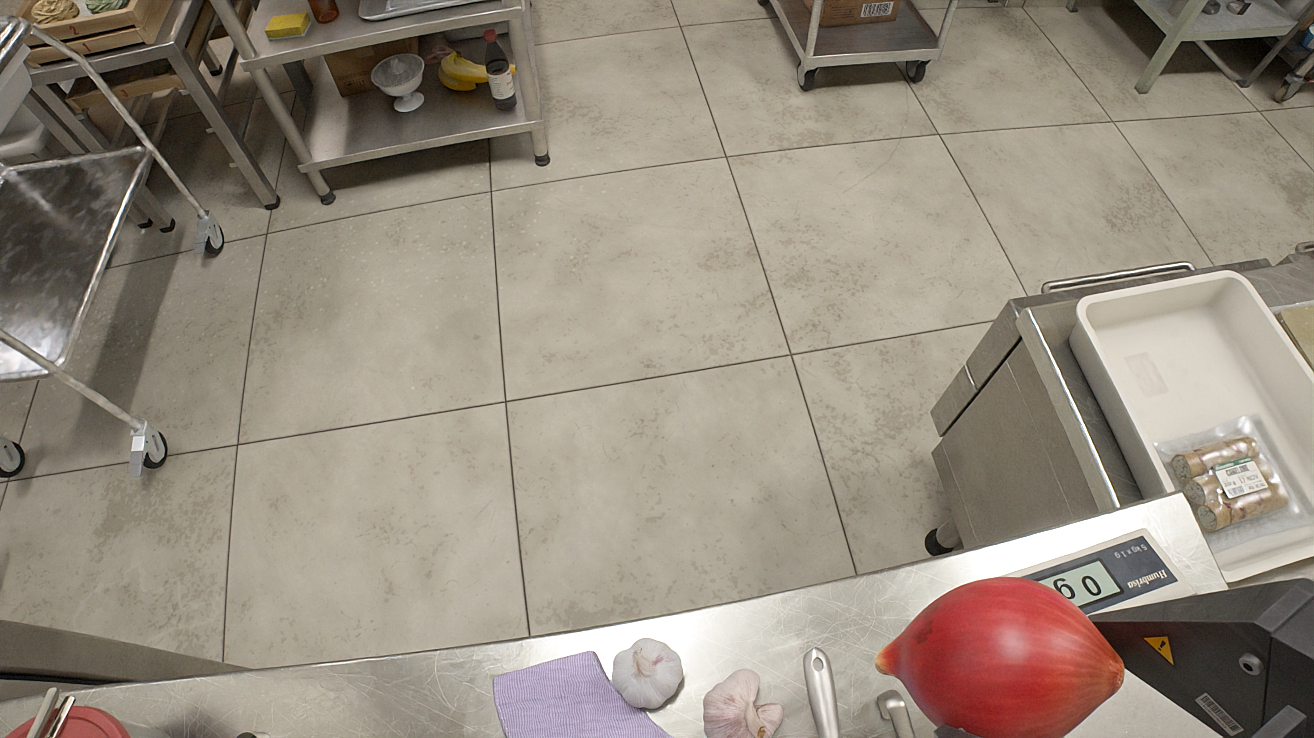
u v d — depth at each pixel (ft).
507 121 5.915
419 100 6.072
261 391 5.259
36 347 4.050
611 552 4.622
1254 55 7.445
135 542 4.626
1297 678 0.545
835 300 5.598
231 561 4.571
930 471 4.860
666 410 5.138
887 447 4.961
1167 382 2.610
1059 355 2.694
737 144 6.495
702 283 5.696
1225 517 2.225
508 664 1.678
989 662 0.753
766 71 7.049
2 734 1.559
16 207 4.723
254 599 4.439
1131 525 1.812
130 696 1.609
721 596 4.465
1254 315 2.583
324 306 5.656
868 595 1.750
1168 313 2.762
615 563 4.585
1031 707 0.724
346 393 5.242
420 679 1.656
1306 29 6.818
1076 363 2.674
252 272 5.864
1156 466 2.220
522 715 1.583
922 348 5.365
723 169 6.331
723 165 6.357
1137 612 0.751
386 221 6.106
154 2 4.548
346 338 5.493
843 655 1.676
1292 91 6.799
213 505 4.781
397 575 4.543
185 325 5.595
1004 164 6.378
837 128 6.606
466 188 6.277
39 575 4.487
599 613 4.420
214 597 4.439
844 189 6.199
